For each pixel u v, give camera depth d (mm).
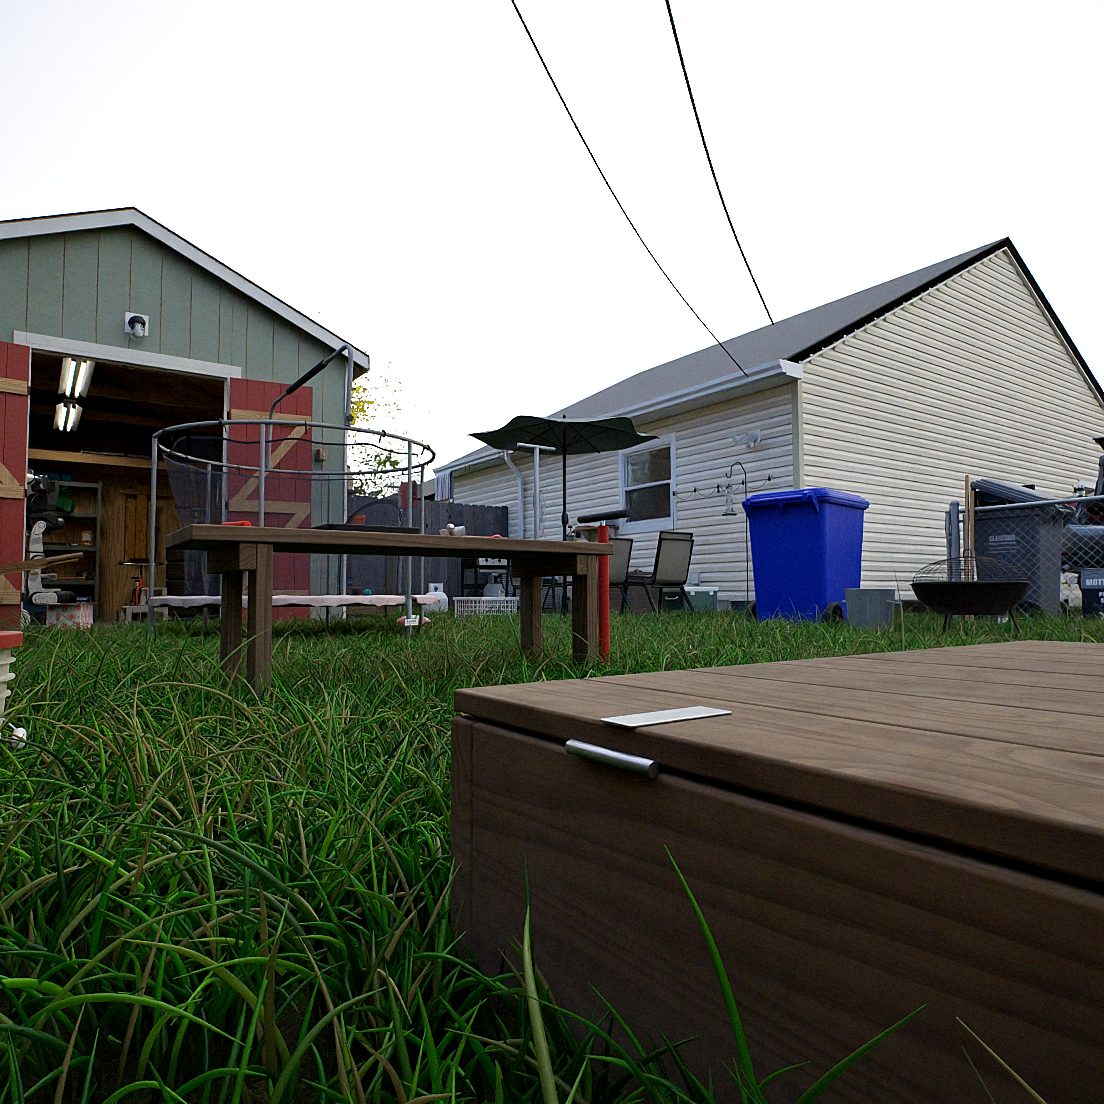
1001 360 10913
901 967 305
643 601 9260
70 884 657
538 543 2159
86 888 694
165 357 5557
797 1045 345
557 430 8396
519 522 12483
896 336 9311
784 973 352
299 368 6146
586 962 475
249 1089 459
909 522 9277
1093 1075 250
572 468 11454
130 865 703
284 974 510
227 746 1156
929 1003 296
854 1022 322
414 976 527
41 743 1194
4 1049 436
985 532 6266
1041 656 940
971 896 284
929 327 9771
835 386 8506
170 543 1871
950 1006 289
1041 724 454
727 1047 379
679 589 7850
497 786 569
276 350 6046
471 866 601
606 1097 391
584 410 12958
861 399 8805
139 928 469
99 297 5345
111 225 5312
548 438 8587
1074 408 12352
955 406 10086
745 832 373
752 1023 366
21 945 534
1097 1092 249
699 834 398
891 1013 308
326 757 957
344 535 1829
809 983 341
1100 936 250
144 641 3123
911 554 9290
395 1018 393
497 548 2079
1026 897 268
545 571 2384
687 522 9411
